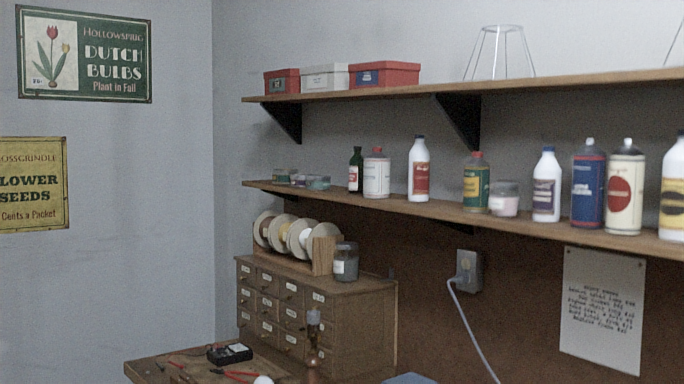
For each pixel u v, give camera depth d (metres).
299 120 2.457
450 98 1.666
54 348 2.768
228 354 2.217
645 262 1.371
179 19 2.969
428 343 1.934
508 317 1.681
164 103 2.962
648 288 1.370
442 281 1.871
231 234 3.014
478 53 1.741
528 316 1.629
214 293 3.202
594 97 1.470
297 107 2.446
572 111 1.518
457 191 1.831
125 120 2.862
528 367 1.637
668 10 1.325
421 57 1.921
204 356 2.296
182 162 3.040
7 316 2.645
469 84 1.499
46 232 2.707
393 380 1.862
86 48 2.734
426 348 1.942
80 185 2.772
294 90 2.189
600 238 1.248
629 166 1.240
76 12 2.697
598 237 1.251
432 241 1.896
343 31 2.226
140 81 2.884
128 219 2.910
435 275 1.894
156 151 2.960
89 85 2.754
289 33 2.509
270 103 2.374
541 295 1.593
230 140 2.970
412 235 1.966
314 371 1.564
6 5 2.543
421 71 1.924
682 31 1.304
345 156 2.255
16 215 2.629
